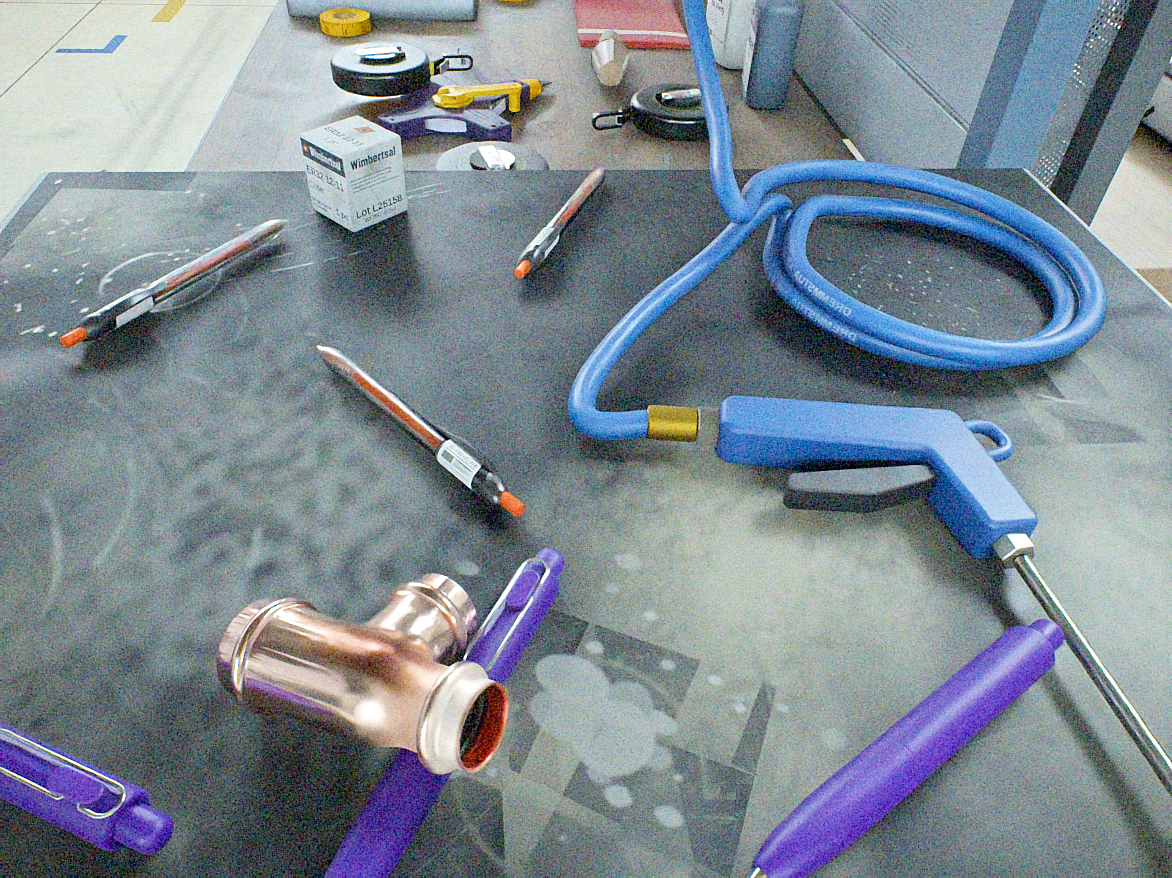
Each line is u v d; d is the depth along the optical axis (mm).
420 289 452
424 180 545
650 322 418
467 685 229
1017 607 313
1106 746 273
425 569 315
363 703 232
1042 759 269
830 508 337
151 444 358
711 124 470
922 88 759
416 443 365
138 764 256
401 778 239
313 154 479
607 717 273
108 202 508
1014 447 378
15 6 3821
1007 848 248
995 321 452
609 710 275
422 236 493
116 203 507
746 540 331
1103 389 412
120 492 337
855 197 518
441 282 458
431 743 223
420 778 241
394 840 230
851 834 236
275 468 350
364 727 233
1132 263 746
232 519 329
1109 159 677
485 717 244
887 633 302
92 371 391
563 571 317
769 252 474
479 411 382
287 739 264
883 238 513
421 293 450
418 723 223
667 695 281
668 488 351
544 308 444
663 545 328
